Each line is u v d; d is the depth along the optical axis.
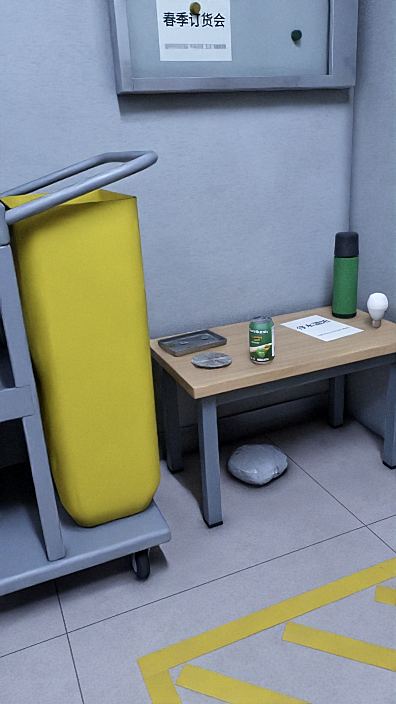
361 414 2.006
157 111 1.517
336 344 1.547
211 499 1.487
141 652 1.156
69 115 1.434
